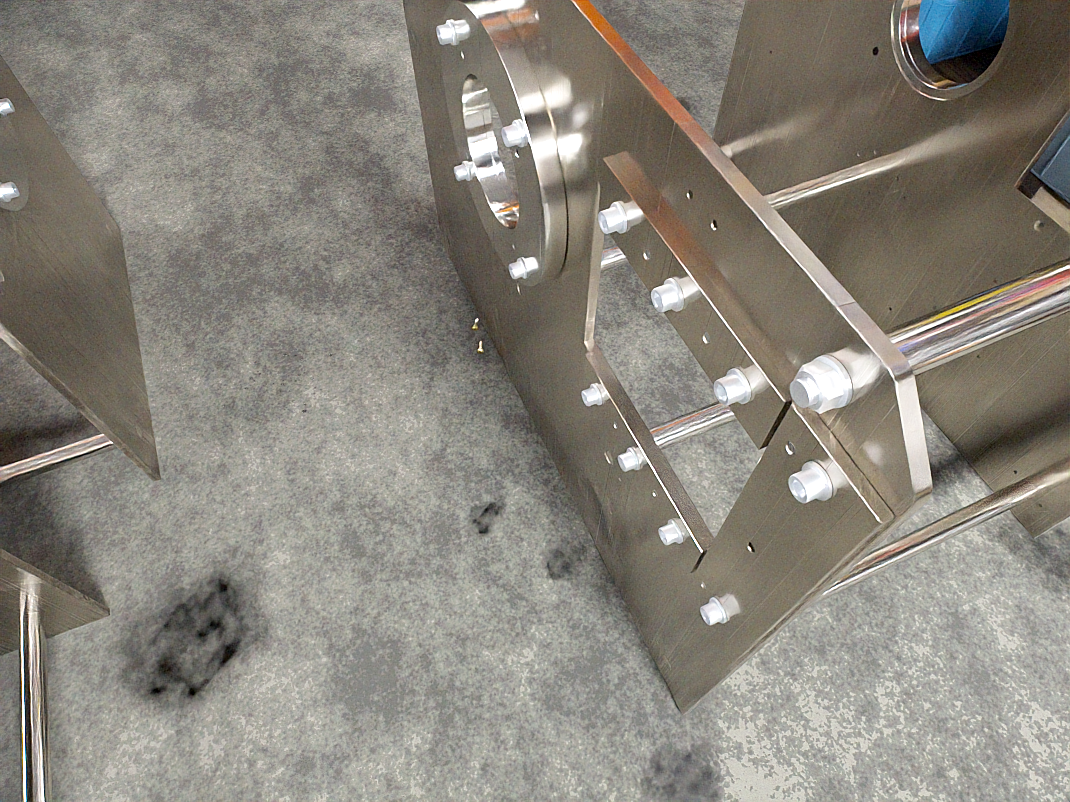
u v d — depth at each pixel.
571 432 0.999
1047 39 0.834
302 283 1.397
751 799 0.920
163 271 1.416
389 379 1.274
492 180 0.888
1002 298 0.411
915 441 0.363
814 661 1.011
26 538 1.115
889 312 1.229
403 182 1.553
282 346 1.315
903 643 1.024
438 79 1.003
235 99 1.714
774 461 0.471
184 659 1.016
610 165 0.551
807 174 1.300
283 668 1.009
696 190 0.464
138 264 1.426
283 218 1.495
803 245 0.398
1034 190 1.412
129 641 1.030
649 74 0.485
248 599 1.062
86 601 0.996
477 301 1.314
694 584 0.738
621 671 1.005
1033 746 0.952
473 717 0.974
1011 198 0.946
